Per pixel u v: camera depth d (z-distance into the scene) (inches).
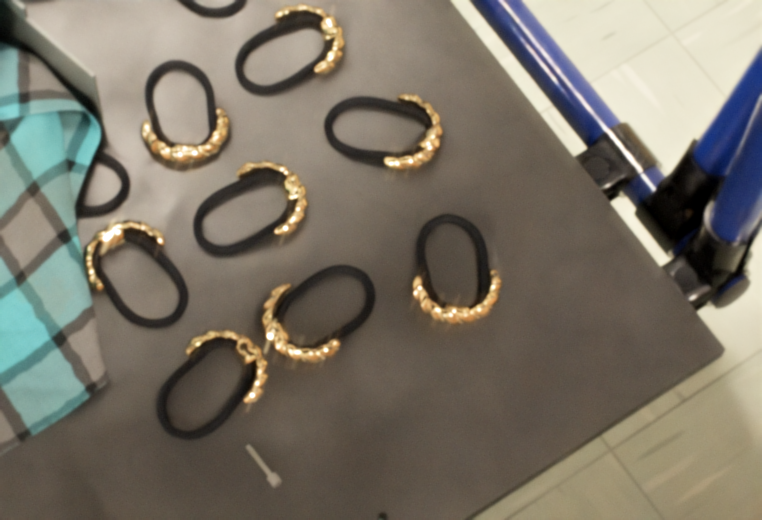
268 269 49.46
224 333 48.30
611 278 49.72
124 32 51.90
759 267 56.69
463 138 51.08
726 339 55.79
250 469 47.44
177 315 48.67
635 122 58.34
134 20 52.05
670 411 54.90
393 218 50.13
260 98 51.30
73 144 50.00
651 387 48.64
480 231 50.08
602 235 50.17
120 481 47.21
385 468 47.58
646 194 51.44
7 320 48.49
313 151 50.77
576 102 52.36
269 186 50.34
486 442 47.93
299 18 51.92
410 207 50.27
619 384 48.64
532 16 53.38
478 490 47.46
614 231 50.22
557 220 50.28
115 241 49.25
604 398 48.48
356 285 49.38
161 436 47.68
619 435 54.57
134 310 48.90
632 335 49.15
